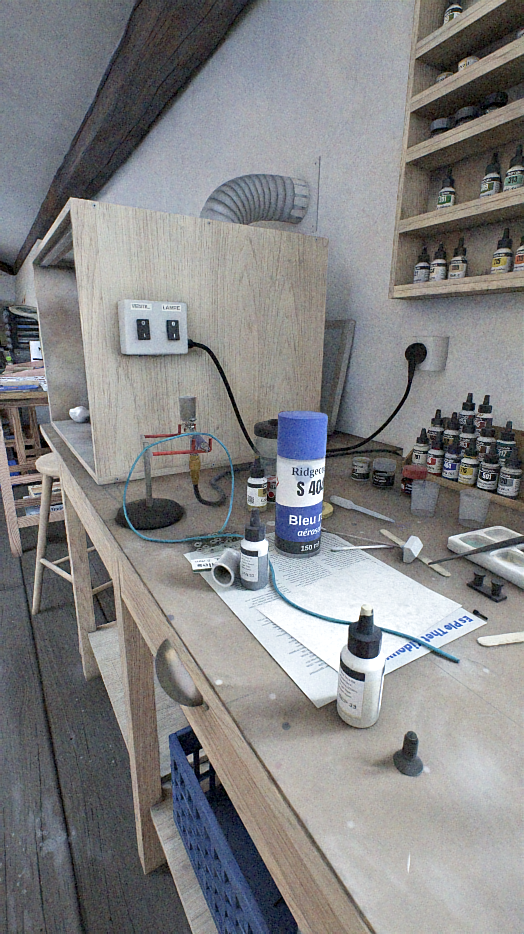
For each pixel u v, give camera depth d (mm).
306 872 278
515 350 718
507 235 662
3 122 2245
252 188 1005
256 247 724
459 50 697
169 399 712
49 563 1575
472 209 672
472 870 193
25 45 1628
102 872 870
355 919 182
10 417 3945
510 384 733
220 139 1410
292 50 1069
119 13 1373
